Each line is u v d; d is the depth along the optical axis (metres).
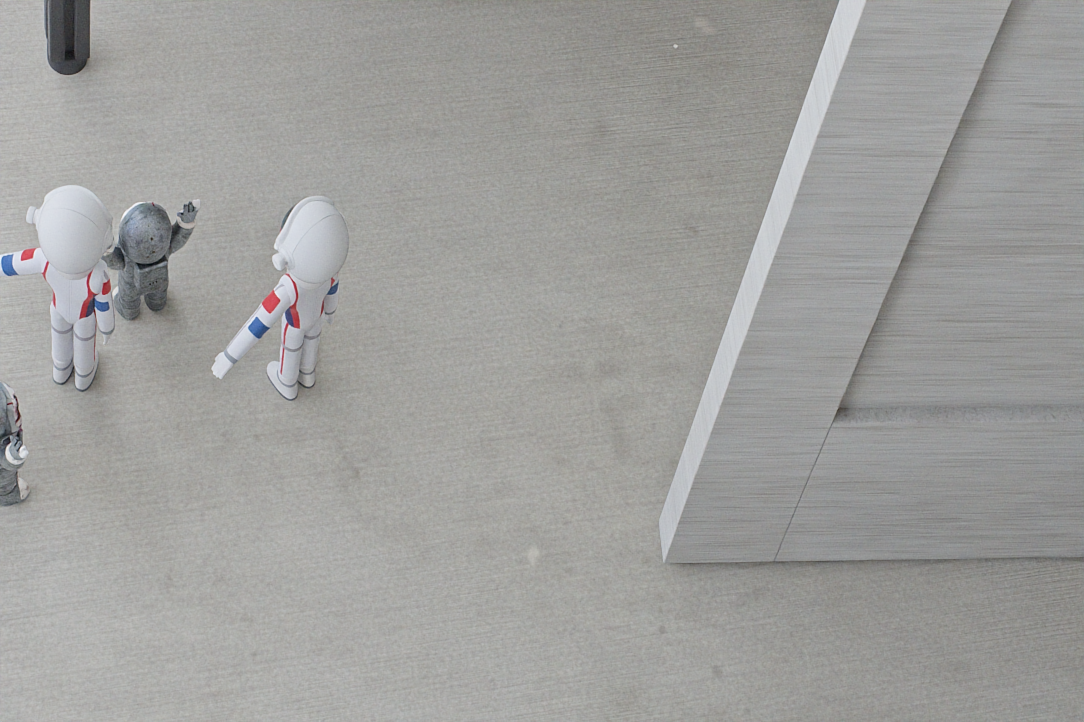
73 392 2.563
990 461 2.471
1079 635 2.610
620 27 2.852
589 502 2.594
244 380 2.596
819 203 2.117
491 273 2.692
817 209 2.123
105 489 2.523
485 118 2.774
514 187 2.742
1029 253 2.230
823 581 2.594
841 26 1.981
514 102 2.788
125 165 2.683
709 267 2.734
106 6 2.764
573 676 2.510
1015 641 2.597
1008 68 2.028
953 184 2.140
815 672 2.550
